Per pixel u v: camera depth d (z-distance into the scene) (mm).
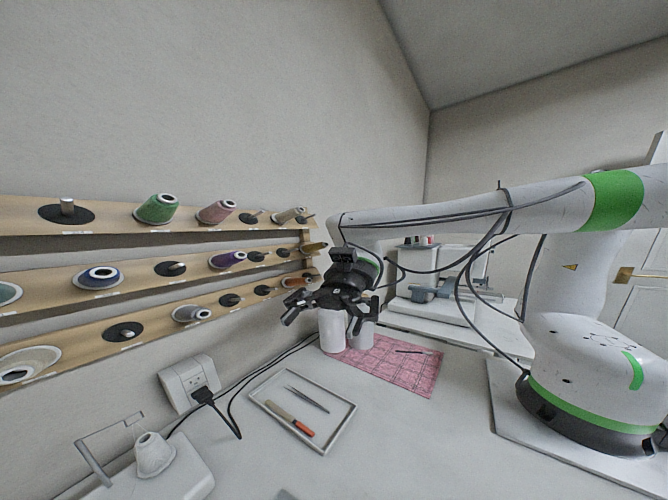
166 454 285
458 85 1192
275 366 533
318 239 659
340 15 590
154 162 313
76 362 245
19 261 233
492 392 421
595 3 766
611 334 338
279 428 366
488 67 1062
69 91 243
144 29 284
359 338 574
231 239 428
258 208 468
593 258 388
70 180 253
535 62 1039
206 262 357
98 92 260
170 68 312
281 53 458
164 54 304
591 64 1035
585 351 308
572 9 785
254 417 389
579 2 760
